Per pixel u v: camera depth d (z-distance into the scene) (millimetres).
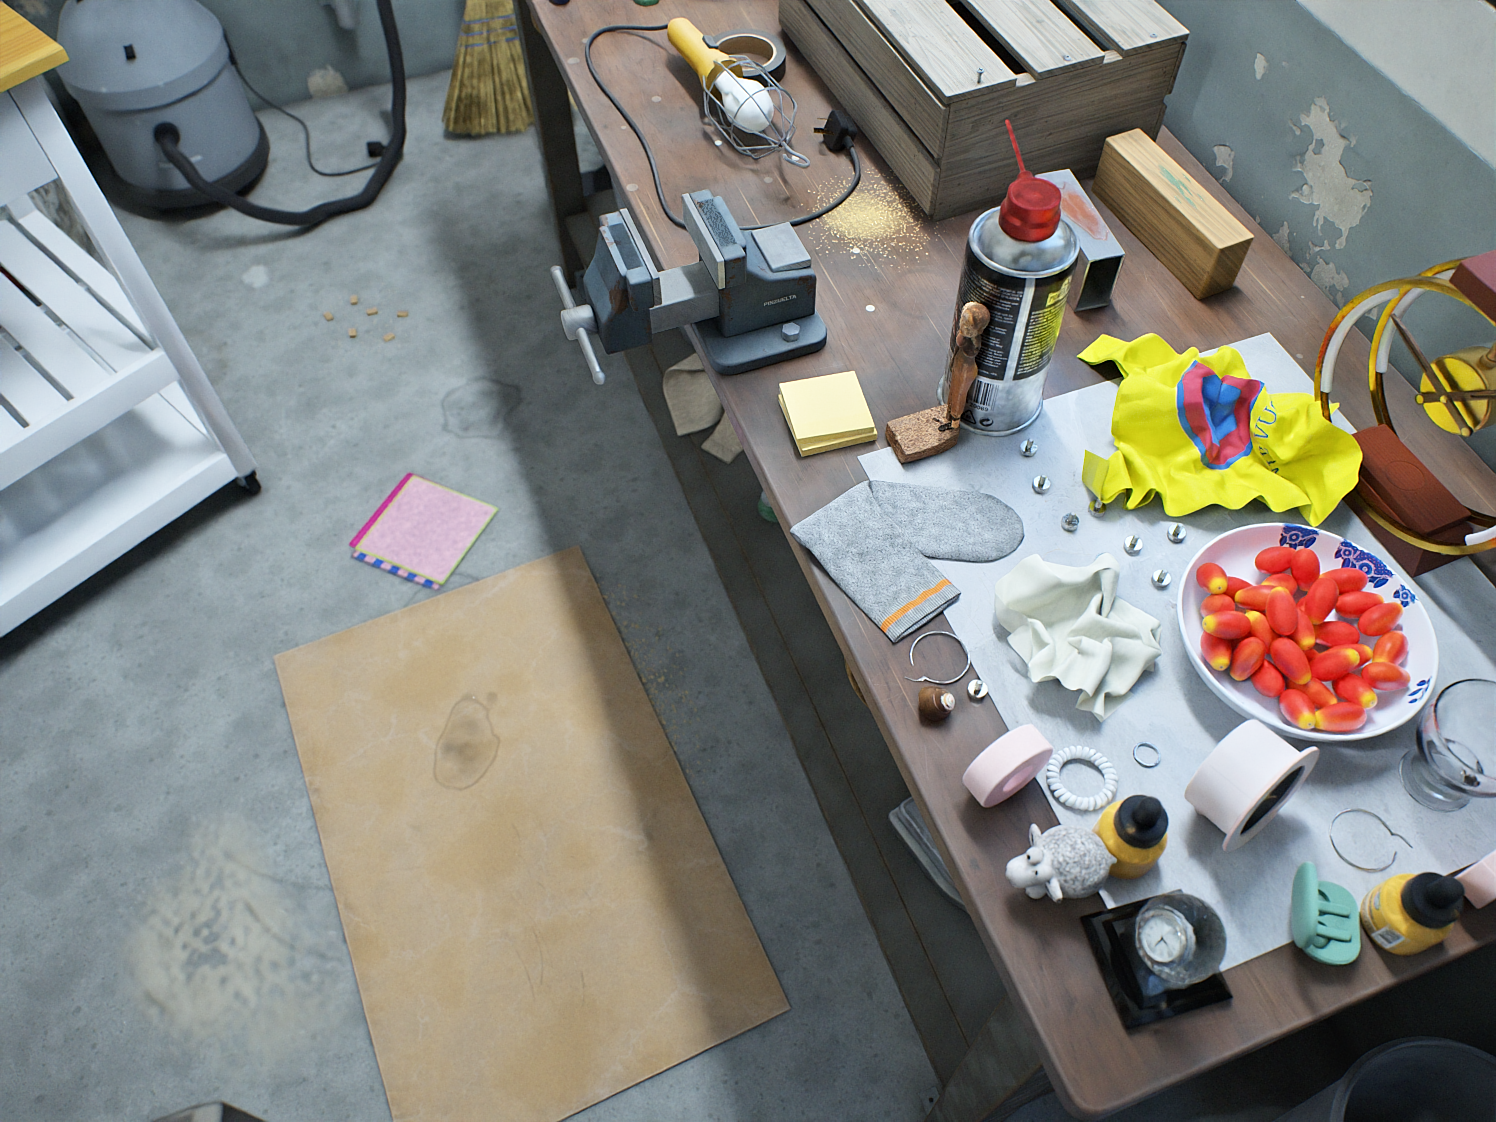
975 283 982
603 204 2354
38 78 2579
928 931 1514
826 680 1727
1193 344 1175
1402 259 1108
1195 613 972
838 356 1169
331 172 2736
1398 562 1020
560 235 2377
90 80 2348
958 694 950
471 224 2626
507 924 1716
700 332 1168
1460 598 998
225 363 2383
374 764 1864
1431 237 1069
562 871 1762
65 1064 1614
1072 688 918
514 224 2625
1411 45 1029
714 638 2001
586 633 2002
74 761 1877
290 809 1828
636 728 1898
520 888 1747
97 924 1726
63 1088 1596
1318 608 936
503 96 2750
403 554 2098
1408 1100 1389
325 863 1777
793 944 1703
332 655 1980
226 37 2486
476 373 2362
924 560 1014
